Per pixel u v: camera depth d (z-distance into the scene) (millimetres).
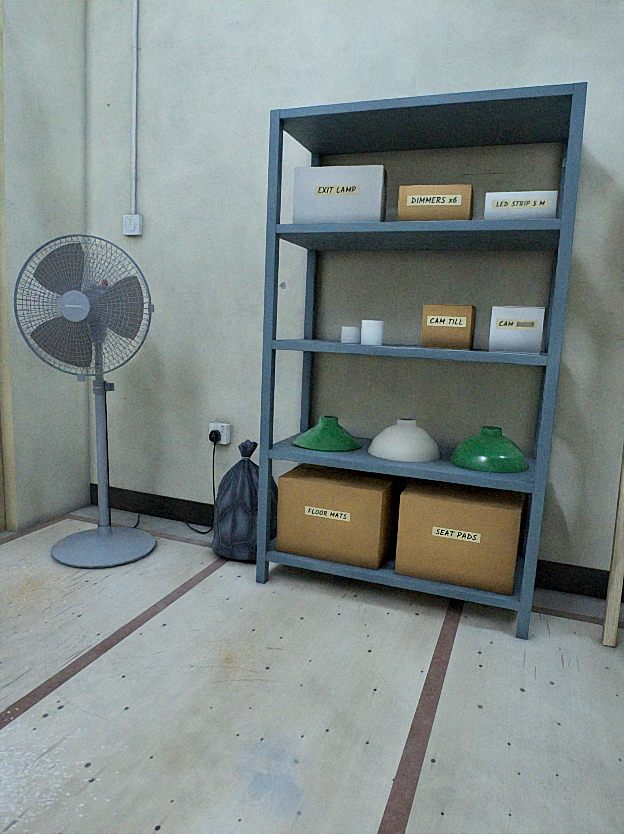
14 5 2123
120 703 1360
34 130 2283
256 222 2310
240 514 2183
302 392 2291
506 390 2053
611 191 1847
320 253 2232
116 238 2563
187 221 2422
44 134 2332
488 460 1791
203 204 2384
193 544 2376
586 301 1919
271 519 2228
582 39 1813
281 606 1883
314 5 2106
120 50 2427
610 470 1964
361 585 2065
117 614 1778
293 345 1876
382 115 1721
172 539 2416
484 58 1926
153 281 2523
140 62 2400
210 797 1096
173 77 2354
